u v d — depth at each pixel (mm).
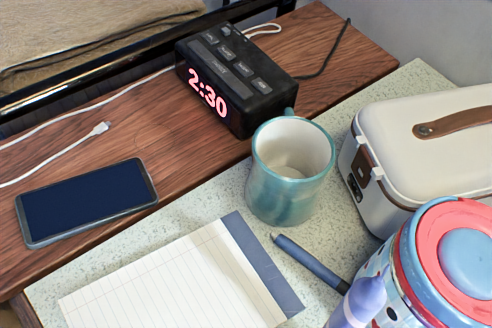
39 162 574
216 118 638
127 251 494
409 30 724
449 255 371
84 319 445
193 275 479
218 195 543
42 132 601
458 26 656
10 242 511
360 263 507
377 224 505
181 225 517
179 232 512
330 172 575
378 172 471
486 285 361
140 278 473
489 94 530
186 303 462
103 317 447
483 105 519
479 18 627
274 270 489
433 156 470
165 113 636
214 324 452
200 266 485
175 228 514
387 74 736
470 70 674
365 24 788
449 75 705
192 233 506
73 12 755
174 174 579
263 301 469
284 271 495
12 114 605
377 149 480
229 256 494
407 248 371
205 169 587
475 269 368
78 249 514
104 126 606
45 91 620
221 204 536
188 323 450
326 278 483
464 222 404
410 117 499
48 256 505
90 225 521
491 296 361
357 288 309
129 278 472
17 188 550
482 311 347
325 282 491
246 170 567
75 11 757
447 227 398
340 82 699
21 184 554
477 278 363
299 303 470
